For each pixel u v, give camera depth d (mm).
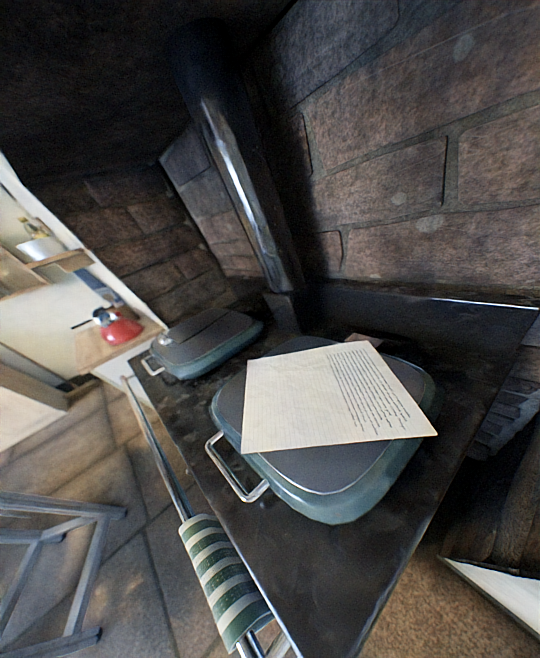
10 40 252
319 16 322
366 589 255
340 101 372
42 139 462
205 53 320
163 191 876
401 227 456
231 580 327
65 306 2021
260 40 419
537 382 513
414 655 594
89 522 1031
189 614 769
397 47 296
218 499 379
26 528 1196
